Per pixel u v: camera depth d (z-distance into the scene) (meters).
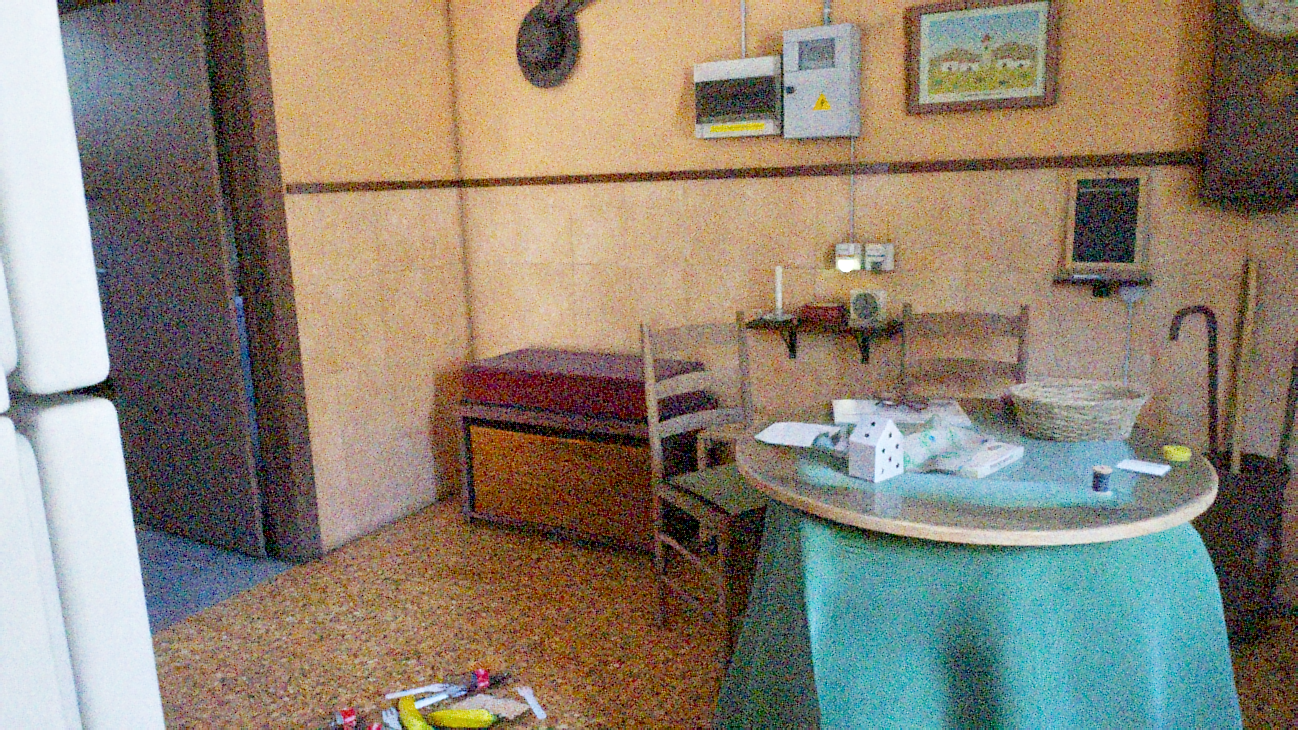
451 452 3.854
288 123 3.031
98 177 3.332
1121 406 1.768
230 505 3.270
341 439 3.320
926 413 2.038
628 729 2.167
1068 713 1.485
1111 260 2.634
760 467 1.747
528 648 2.562
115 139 3.231
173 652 2.603
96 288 0.576
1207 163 2.381
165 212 3.152
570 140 3.489
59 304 0.554
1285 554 2.574
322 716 2.262
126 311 3.396
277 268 3.016
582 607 2.798
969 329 2.699
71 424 0.565
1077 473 1.629
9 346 0.542
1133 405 1.777
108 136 3.250
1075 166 2.647
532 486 3.341
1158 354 2.640
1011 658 1.468
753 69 3.006
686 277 3.352
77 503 0.571
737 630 2.623
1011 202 2.760
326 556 3.255
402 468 3.604
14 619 0.543
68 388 0.567
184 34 2.921
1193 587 1.475
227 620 2.789
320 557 3.248
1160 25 2.489
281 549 3.216
